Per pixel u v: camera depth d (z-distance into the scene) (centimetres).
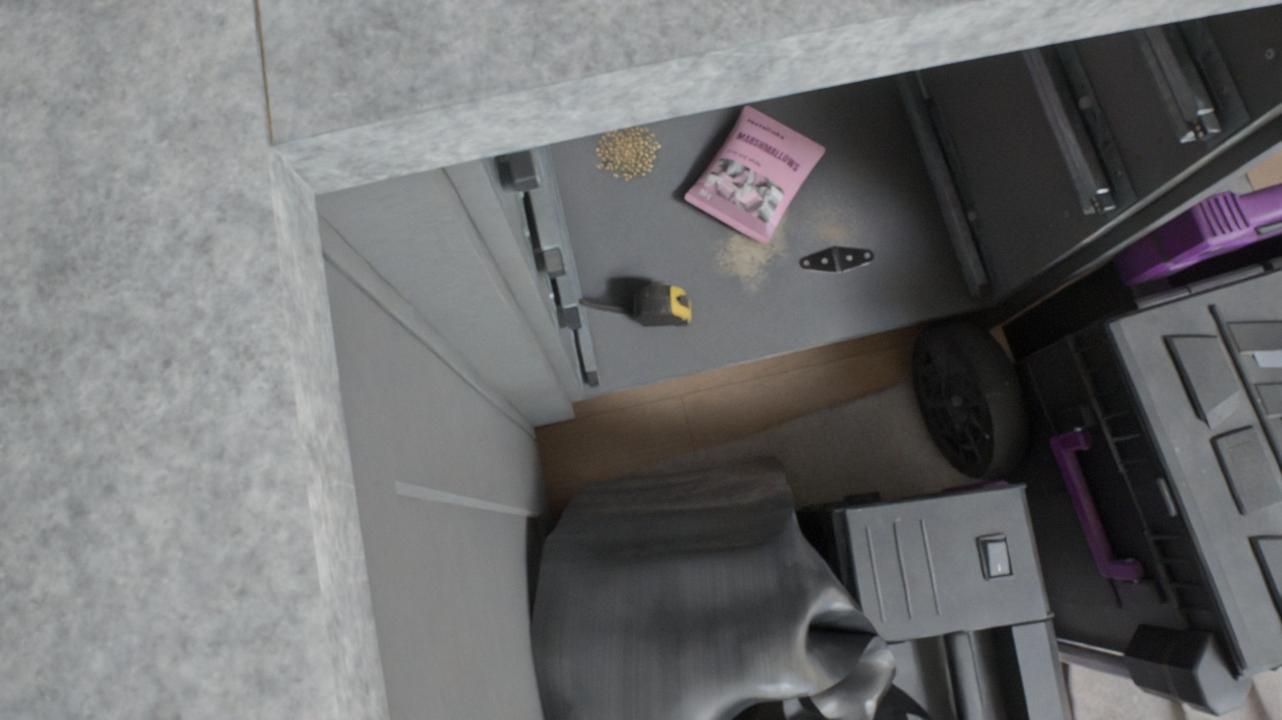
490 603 53.5
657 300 93.8
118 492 22.1
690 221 103.4
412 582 37.4
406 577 34.5
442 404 49.7
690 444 113.4
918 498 80.6
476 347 58.6
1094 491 83.4
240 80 25.2
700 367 98.8
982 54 29.3
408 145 26.7
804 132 106.3
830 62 27.6
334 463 24.5
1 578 21.5
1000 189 91.8
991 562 78.1
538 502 86.4
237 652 21.0
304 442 22.6
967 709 75.1
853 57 27.6
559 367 79.9
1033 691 75.6
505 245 46.7
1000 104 87.5
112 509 22.0
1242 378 73.0
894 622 77.3
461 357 60.0
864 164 105.1
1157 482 71.5
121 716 20.7
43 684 20.8
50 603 21.4
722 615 64.7
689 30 25.4
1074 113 72.9
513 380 71.6
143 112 25.0
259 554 21.7
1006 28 27.8
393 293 43.6
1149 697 103.7
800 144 102.8
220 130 24.8
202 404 22.7
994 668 79.8
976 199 97.9
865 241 102.5
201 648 21.1
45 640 21.1
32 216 24.2
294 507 21.9
